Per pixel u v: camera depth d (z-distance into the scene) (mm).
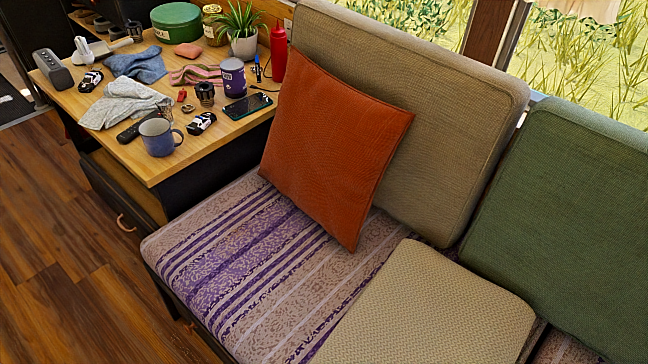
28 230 1710
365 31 1011
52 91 1361
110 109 1242
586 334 925
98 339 1409
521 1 919
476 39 1012
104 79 1417
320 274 1077
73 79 1412
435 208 1061
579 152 788
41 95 2242
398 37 979
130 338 1414
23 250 1643
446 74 910
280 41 1319
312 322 986
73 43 2198
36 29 2041
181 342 1410
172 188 1187
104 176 1609
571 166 807
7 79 2453
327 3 1108
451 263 1010
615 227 792
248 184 1300
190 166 1195
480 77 875
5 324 1435
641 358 859
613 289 839
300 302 1021
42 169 1953
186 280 1065
